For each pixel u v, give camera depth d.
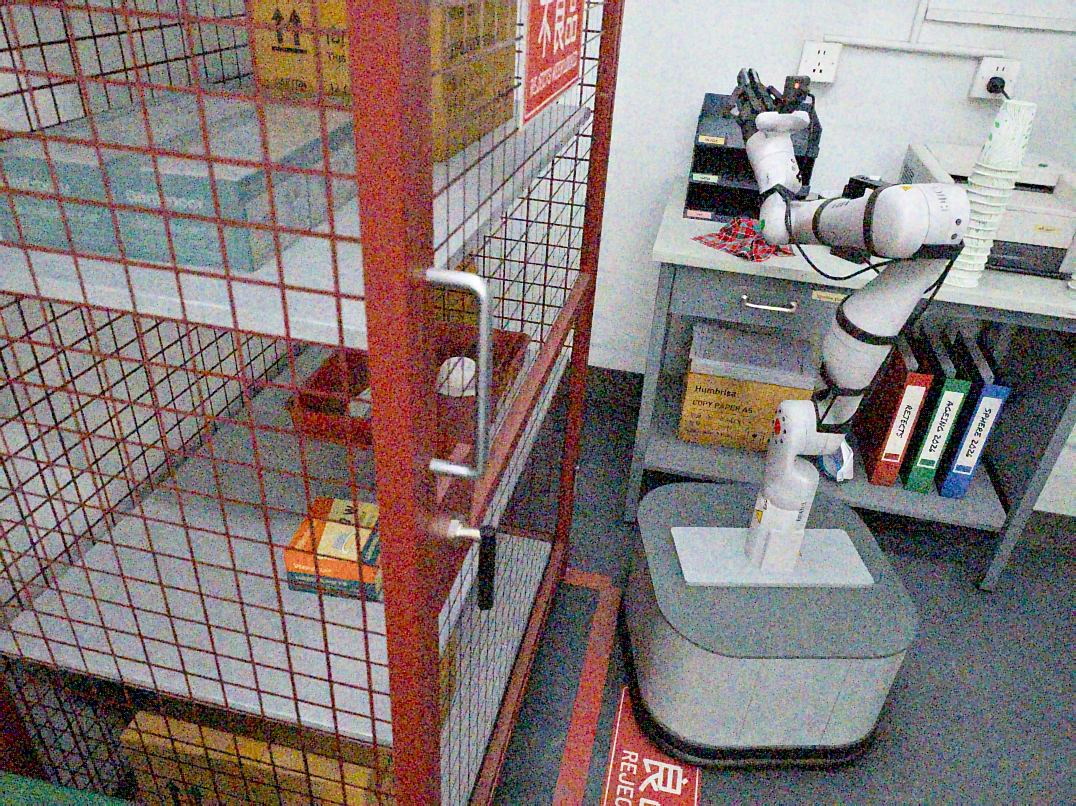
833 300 1.588
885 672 1.330
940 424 1.808
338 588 0.942
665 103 2.035
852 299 1.126
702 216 1.779
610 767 1.417
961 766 1.465
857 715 1.377
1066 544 1.987
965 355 1.893
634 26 1.961
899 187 0.976
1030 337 2.034
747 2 1.881
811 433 1.278
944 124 1.919
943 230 0.966
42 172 0.605
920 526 2.070
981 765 1.469
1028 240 1.564
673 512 1.577
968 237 1.481
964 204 0.967
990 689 1.623
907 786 1.423
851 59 1.893
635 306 2.338
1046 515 1.959
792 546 1.403
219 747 0.969
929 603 1.827
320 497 1.013
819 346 2.274
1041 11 1.764
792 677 1.310
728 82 1.978
